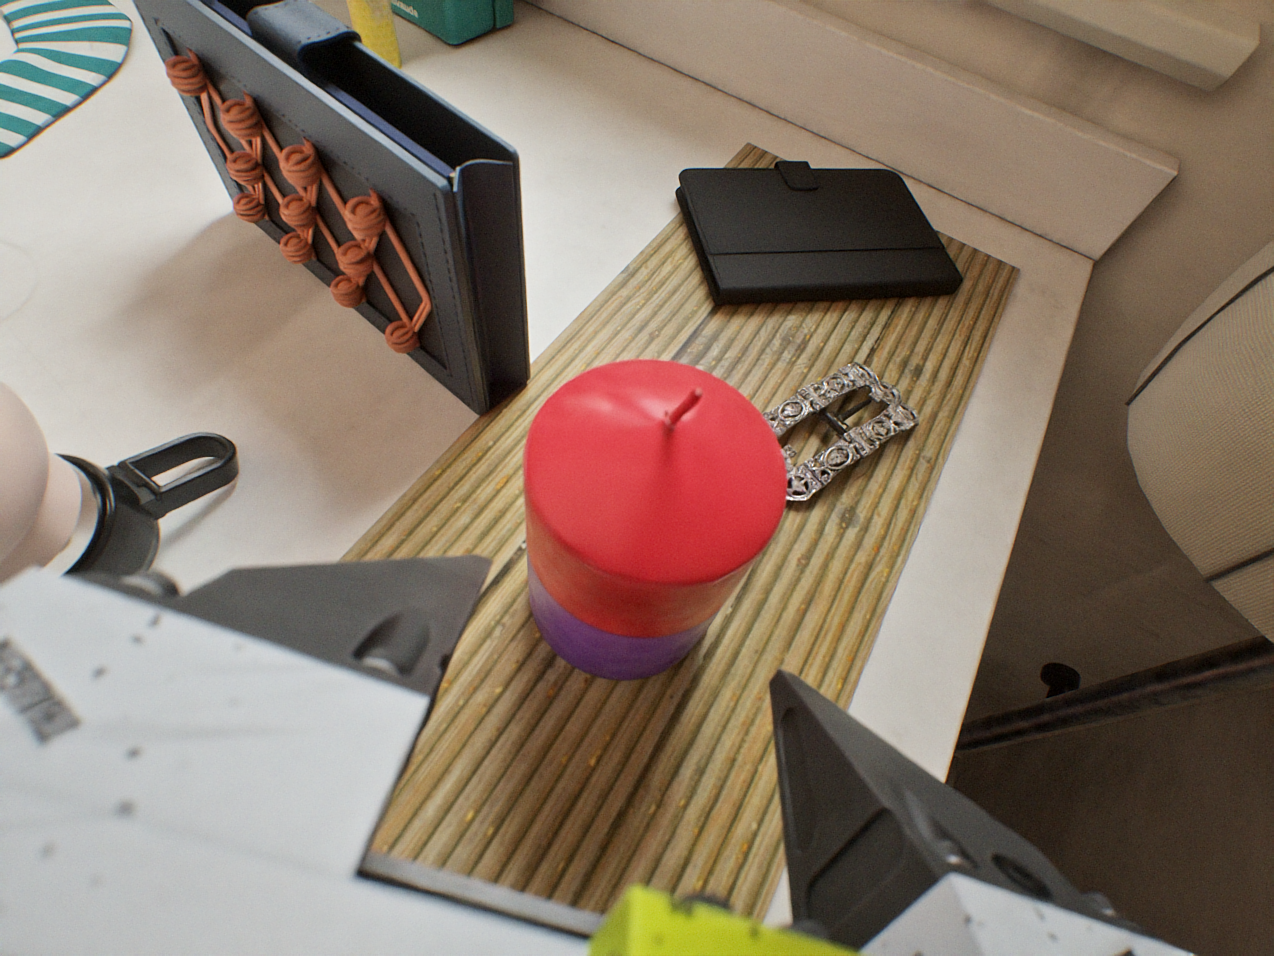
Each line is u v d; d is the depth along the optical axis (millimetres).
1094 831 686
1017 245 387
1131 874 615
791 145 411
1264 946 476
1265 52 305
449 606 101
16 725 51
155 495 212
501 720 208
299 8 207
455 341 233
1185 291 394
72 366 257
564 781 201
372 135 183
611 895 187
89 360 260
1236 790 563
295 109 203
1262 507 224
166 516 231
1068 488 544
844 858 101
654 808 201
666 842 196
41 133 325
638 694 218
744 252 325
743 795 206
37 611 60
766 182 359
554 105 399
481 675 214
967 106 365
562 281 319
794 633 237
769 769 211
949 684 237
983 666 808
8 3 372
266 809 54
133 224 301
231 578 80
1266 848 513
